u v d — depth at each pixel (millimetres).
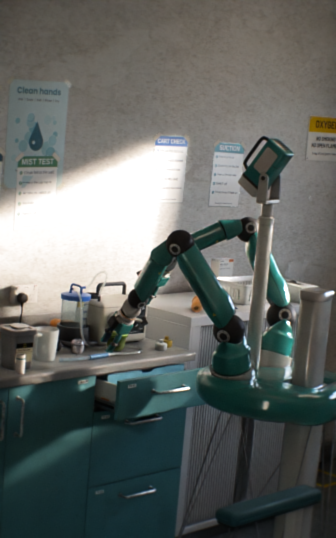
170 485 4790
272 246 5927
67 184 4920
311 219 6116
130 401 4367
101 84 4961
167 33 5182
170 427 4734
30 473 4245
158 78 5188
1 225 4711
